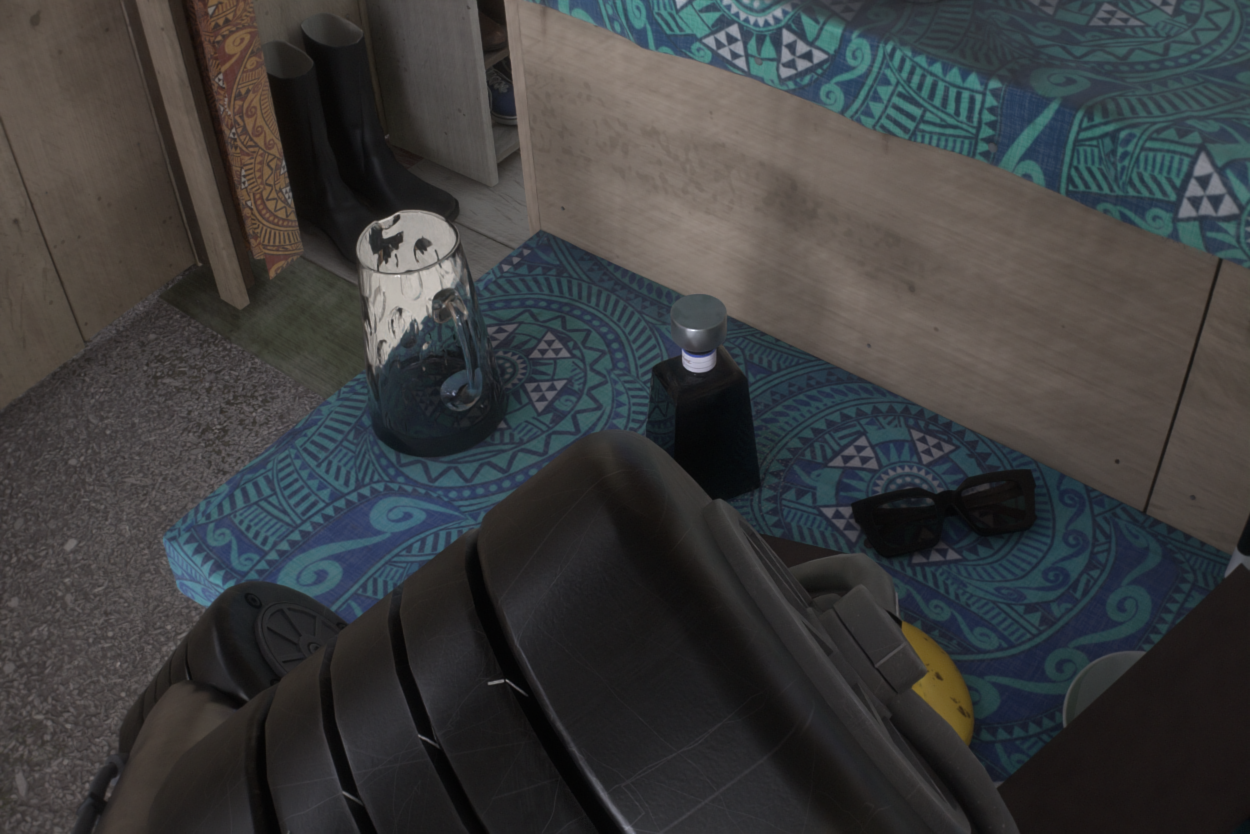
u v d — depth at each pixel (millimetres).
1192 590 1027
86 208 2429
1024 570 1051
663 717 151
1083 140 865
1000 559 1060
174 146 2483
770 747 148
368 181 2791
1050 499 1099
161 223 2590
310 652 574
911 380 1172
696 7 1009
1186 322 954
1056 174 895
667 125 1178
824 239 1140
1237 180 809
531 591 165
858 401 1188
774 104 1087
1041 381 1078
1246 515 1016
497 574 170
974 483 1079
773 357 1232
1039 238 997
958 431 1158
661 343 1252
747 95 1099
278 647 564
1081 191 890
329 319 2604
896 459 1139
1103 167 868
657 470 178
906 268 1101
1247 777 706
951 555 1065
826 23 947
